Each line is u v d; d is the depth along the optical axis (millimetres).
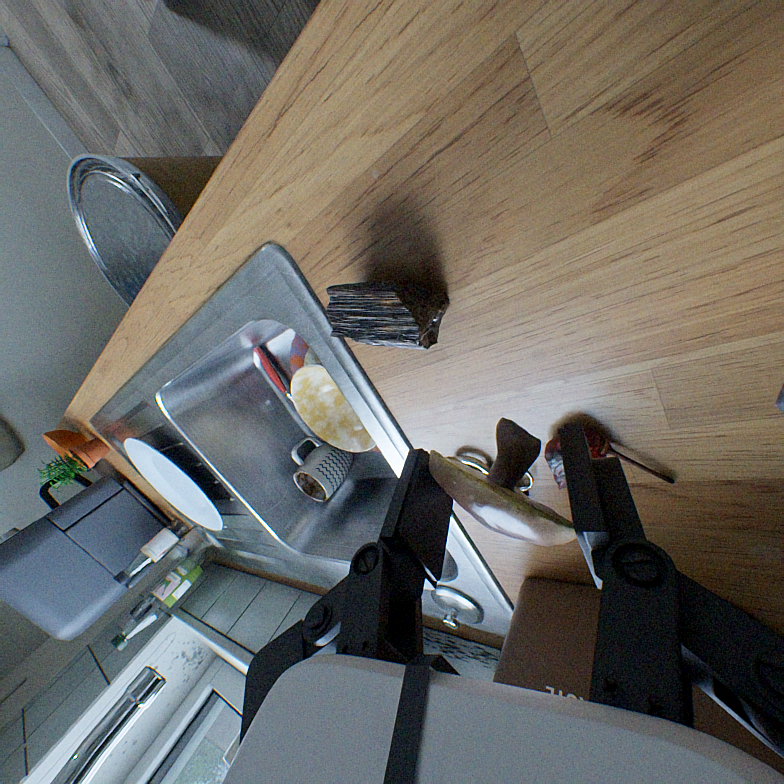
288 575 689
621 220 141
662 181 129
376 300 171
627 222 140
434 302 184
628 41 114
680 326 152
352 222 198
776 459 164
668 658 55
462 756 51
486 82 137
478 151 151
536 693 57
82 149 1590
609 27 115
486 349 203
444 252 182
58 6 1249
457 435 254
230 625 727
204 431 543
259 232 234
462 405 235
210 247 265
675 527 211
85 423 789
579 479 86
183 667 876
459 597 382
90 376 580
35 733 754
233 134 1208
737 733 171
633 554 69
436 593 402
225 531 759
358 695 66
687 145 121
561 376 191
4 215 1346
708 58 109
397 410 269
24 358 1295
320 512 644
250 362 614
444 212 171
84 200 739
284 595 720
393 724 59
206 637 724
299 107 176
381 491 605
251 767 64
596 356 176
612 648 59
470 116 145
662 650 56
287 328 531
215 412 561
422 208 175
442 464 106
